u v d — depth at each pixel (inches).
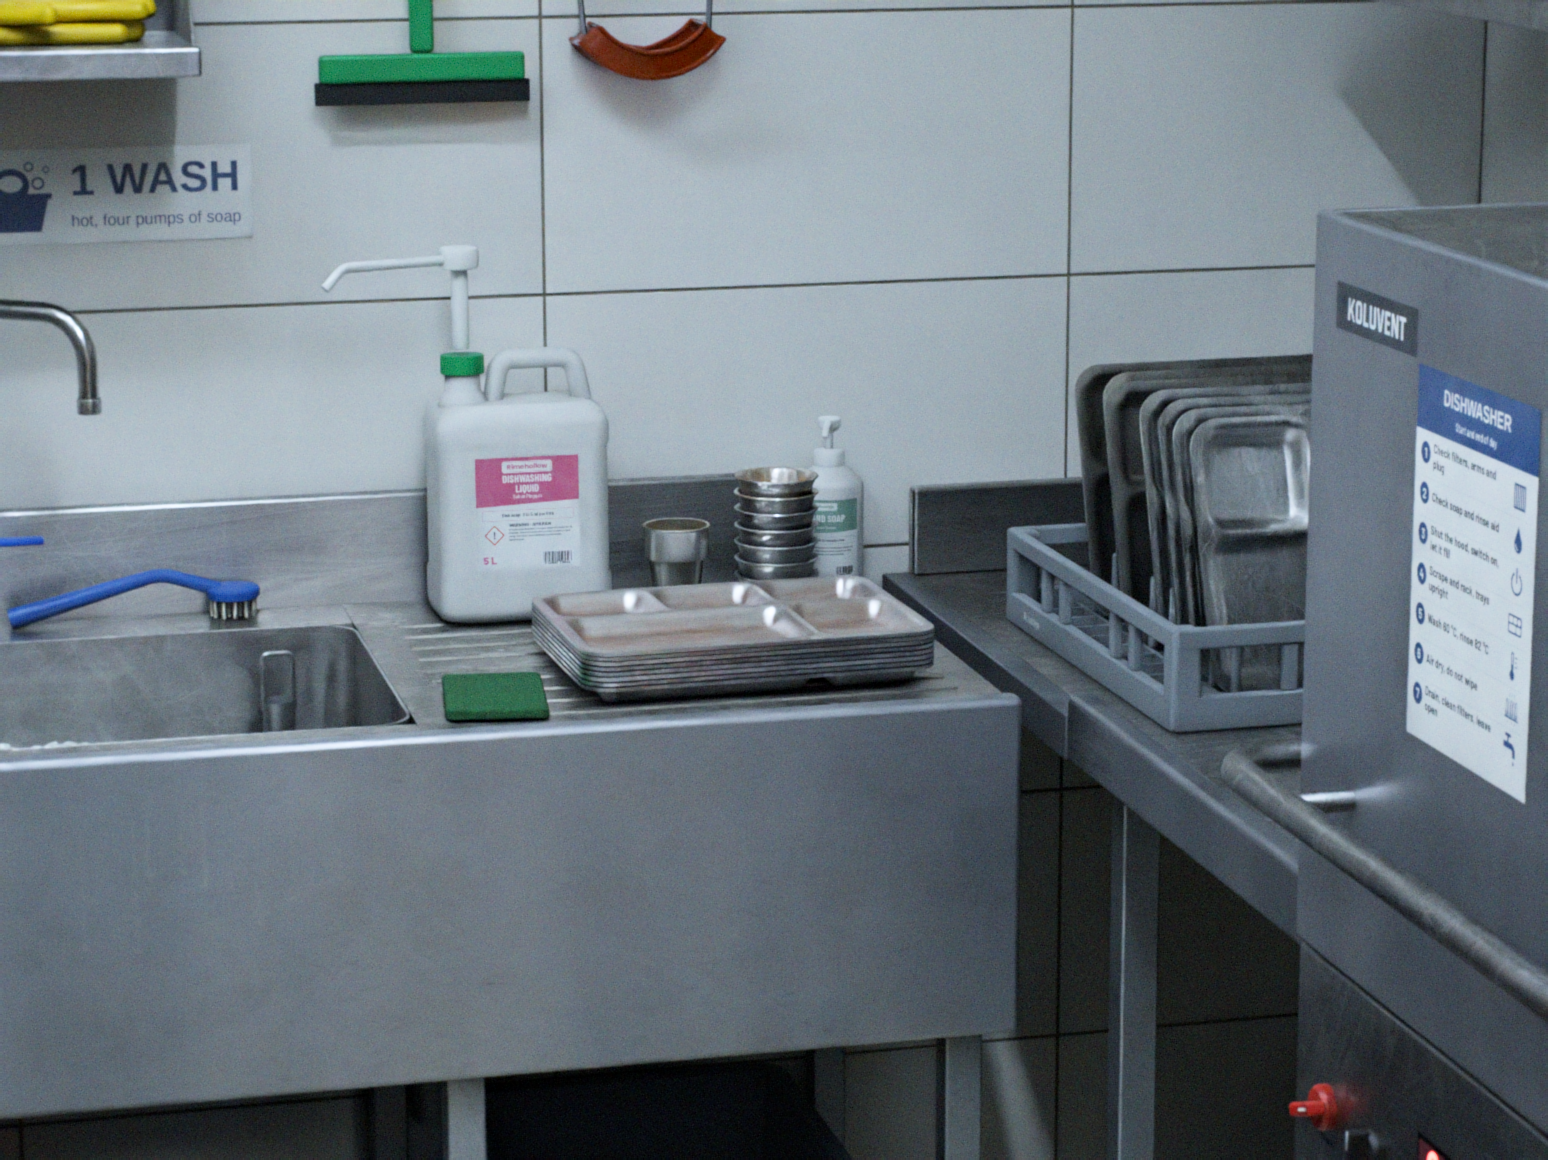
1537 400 100.66
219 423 163.18
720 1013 146.75
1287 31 171.24
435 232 163.75
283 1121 170.34
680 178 165.87
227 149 160.83
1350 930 115.19
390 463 165.35
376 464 165.21
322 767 140.90
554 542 160.71
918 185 168.54
